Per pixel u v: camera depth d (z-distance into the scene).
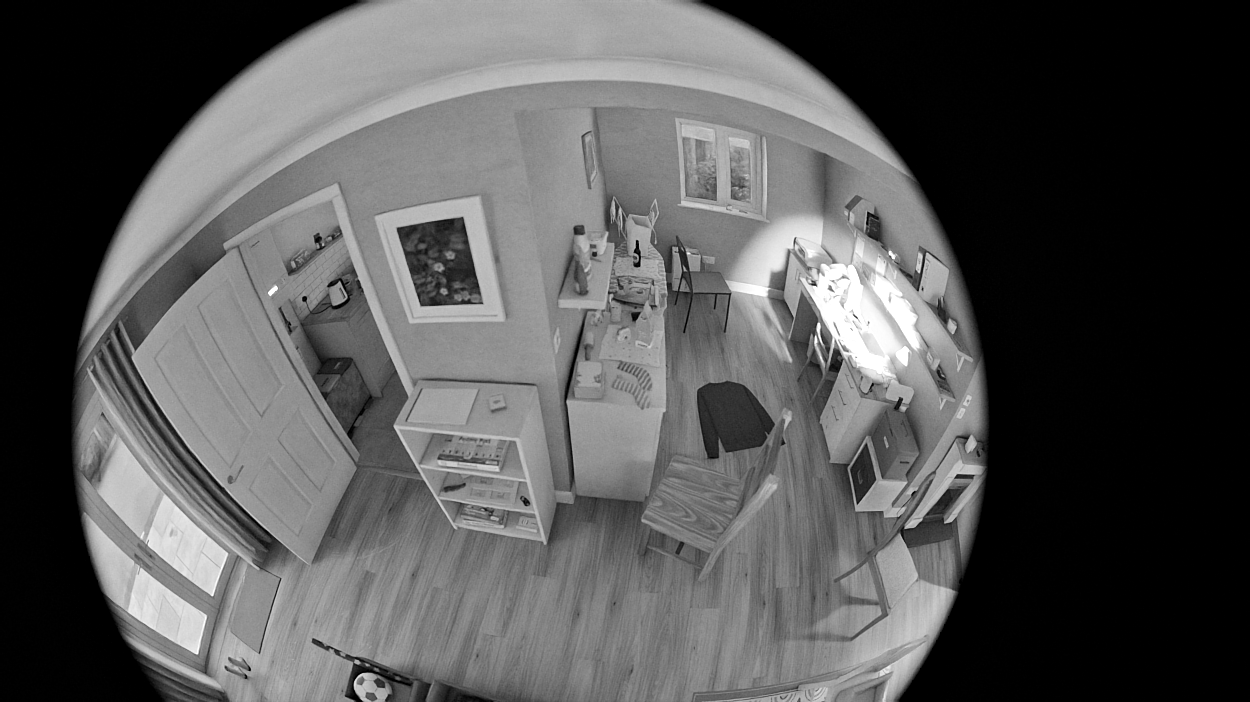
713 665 1.638
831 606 1.610
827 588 1.705
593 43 0.447
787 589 1.809
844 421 2.061
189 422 1.369
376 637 2.019
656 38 0.337
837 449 2.183
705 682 1.579
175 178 0.268
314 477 2.460
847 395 2.023
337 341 3.033
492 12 0.216
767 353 3.178
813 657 1.429
